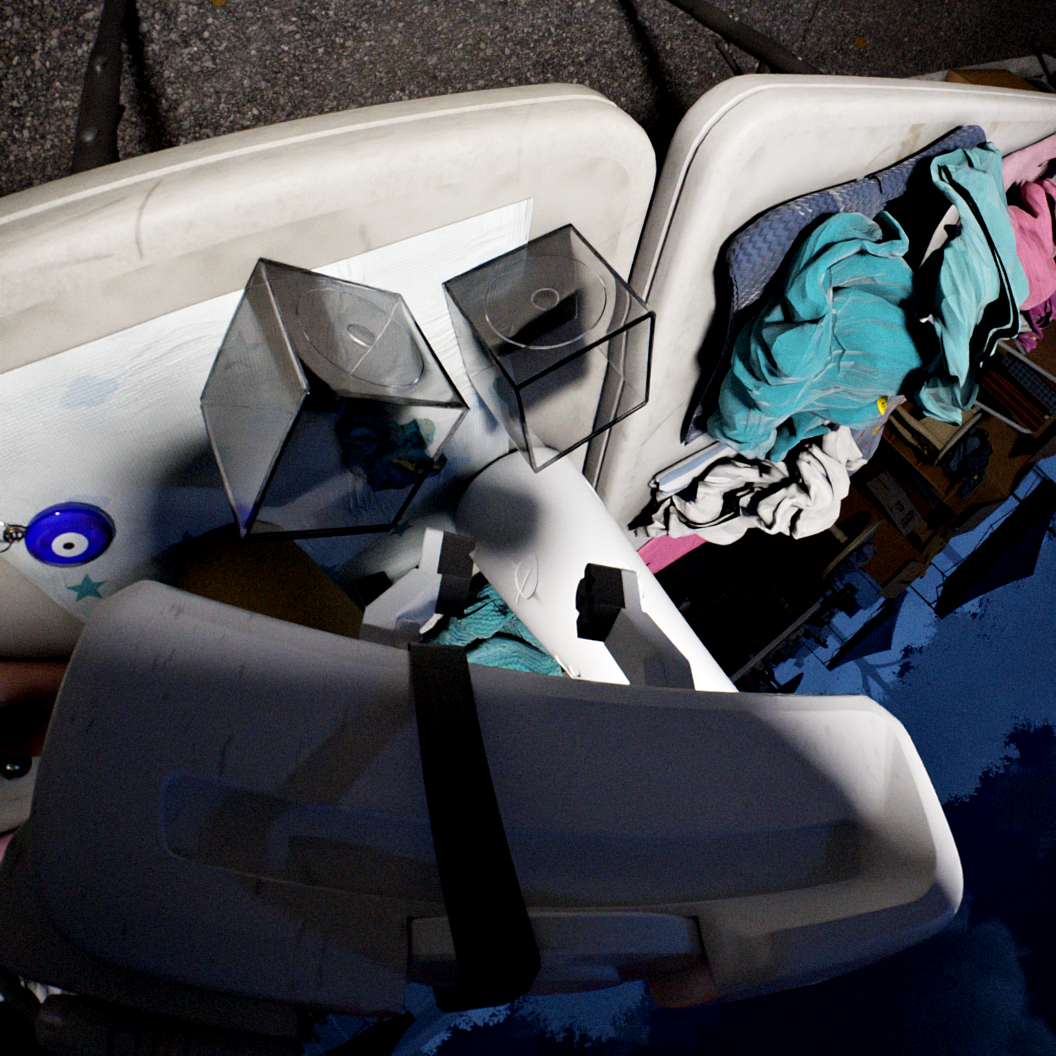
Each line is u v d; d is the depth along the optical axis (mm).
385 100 715
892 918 97
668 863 101
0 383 117
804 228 451
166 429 193
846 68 1452
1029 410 3160
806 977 90
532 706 116
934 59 1708
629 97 1055
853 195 487
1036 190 766
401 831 81
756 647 8413
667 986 95
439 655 114
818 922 91
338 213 210
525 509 385
